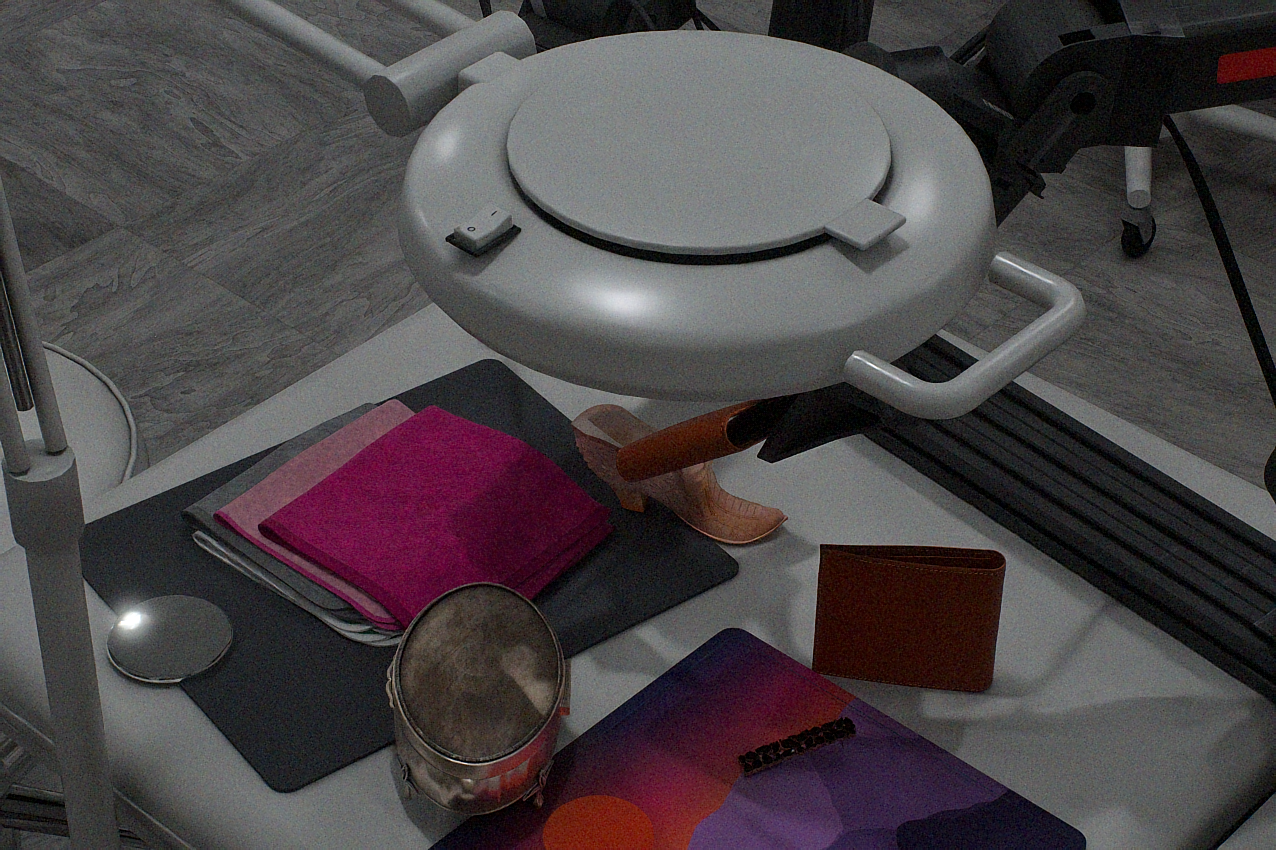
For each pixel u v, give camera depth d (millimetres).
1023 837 1556
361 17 3548
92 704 1546
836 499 1798
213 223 3166
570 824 1559
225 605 1703
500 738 1522
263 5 1082
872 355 916
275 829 1561
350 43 3495
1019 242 3156
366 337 2994
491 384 1886
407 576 1688
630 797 1576
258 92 3397
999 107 1373
